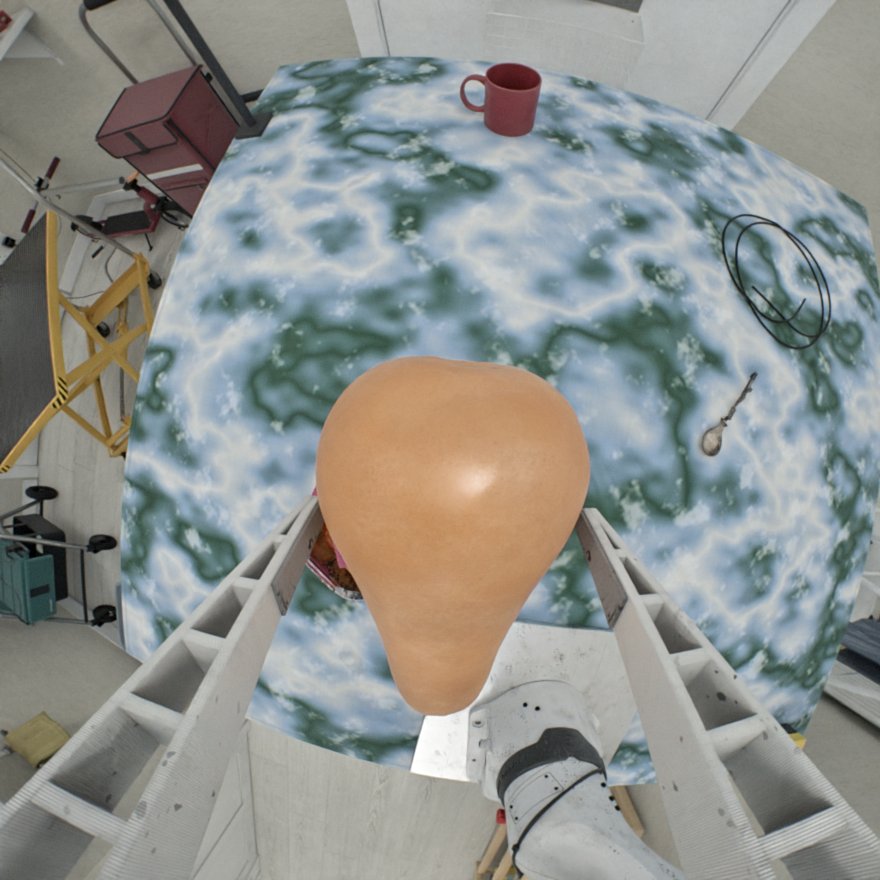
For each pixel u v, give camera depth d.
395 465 0.067
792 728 0.375
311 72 0.486
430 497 0.065
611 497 0.434
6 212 0.824
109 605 1.205
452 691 0.095
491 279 0.451
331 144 0.473
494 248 0.452
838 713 0.651
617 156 0.449
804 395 0.420
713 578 0.420
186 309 0.473
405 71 0.474
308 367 0.458
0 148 0.697
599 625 0.427
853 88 0.351
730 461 0.426
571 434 0.077
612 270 0.443
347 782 1.145
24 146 0.779
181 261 0.478
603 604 0.075
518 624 0.420
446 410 0.070
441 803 1.122
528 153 0.456
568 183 0.451
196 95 0.599
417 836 1.117
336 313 0.459
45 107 0.633
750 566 0.417
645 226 0.443
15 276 0.628
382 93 0.474
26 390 0.602
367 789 1.140
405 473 0.066
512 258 0.450
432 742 0.418
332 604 0.446
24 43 0.392
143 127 0.560
